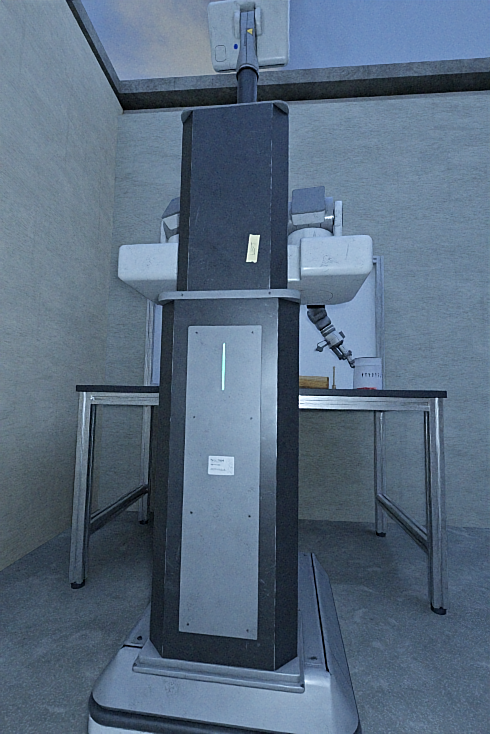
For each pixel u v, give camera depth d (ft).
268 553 1.918
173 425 2.048
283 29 3.014
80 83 6.382
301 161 7.436
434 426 4.026
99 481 7.230
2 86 4.579
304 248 2.513
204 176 2.233
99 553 5.192
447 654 3.256
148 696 1.954
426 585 4.462
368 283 6.585
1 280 4.598
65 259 5.988
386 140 7.315
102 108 7.192
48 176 5.519
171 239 3.111
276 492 1.942
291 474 2.021
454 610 3.941
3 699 2.694
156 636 2.016
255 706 1.887
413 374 6.872
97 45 6.965
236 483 1.965
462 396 6.759
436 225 7.077
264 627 1.888
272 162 2.188
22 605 3.889
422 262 7.039
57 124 5.730
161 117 7.802
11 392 4.795
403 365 6.902
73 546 4.278
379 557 5.228
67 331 6.069
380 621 3.722
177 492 2.012
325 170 7.374
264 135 2.204
